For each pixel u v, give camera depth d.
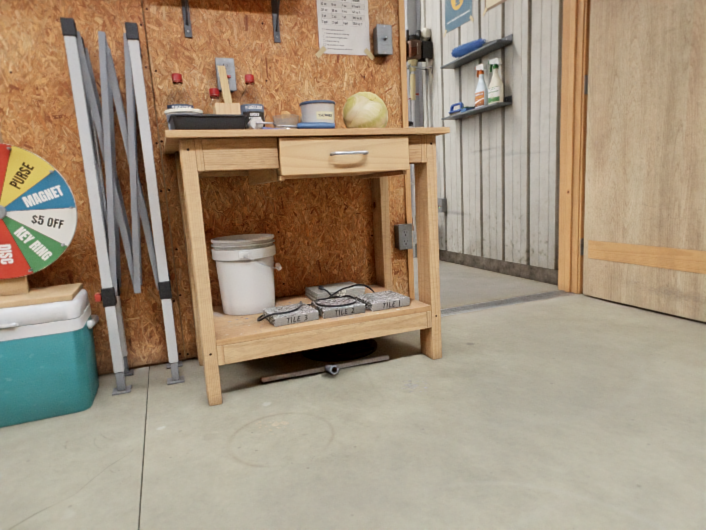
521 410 1.308
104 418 1.413
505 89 2.998
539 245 2.876
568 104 2.453
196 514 0.962
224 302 1.721
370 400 1.421
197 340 1.778
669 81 1.963
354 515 0.929
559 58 2.600
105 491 1.058
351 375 1.618
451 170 3.638
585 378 1.491
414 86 3.713
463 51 3.186
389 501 0.964
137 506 0.999
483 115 3.220
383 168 1.532
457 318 2.222
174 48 1.712
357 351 1.801
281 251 1.946
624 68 2.140
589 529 0.862
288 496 0.999
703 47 1.834
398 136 1.537
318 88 1.915
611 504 0.923
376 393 1.466
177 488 1.051
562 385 1.450
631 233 2.191
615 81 2.187
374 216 2.047
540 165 2.796
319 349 1.877
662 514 0.891
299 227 1.960
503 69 3.013
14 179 1.436
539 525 0.877
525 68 2.824
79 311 1.447
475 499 0.956
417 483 1.016
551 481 1.000
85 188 1.667
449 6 3.437
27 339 1.386
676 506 0.910
